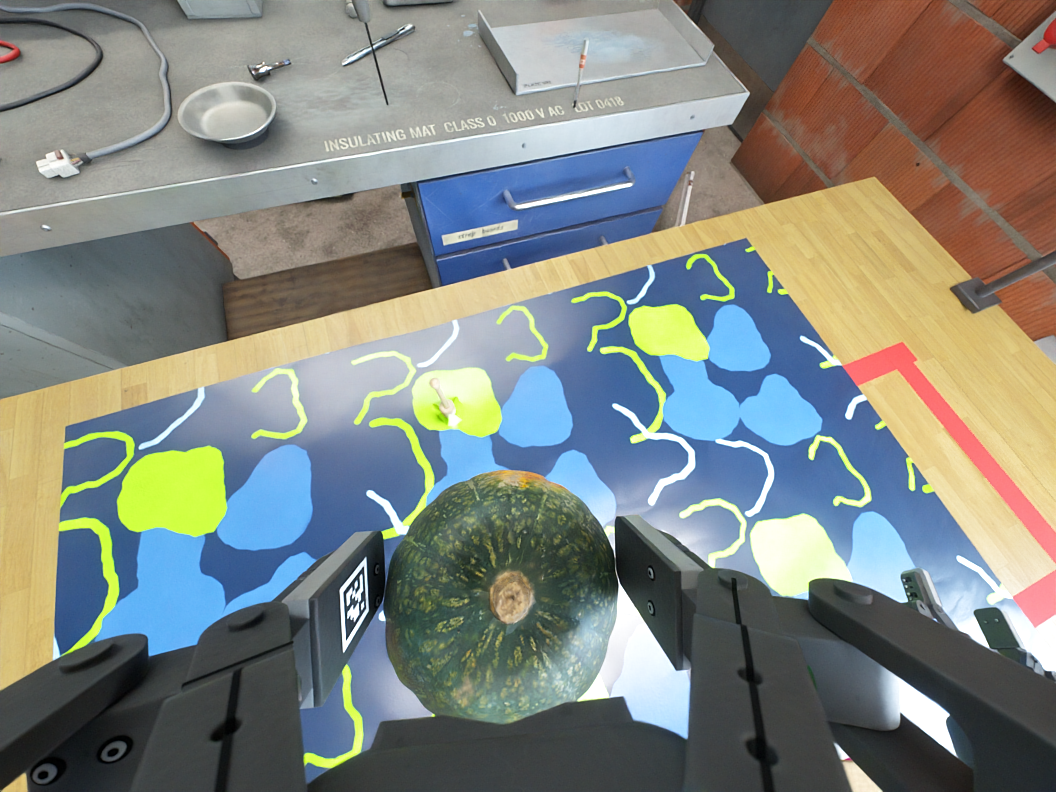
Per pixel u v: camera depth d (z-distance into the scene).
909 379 0.543
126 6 0.501
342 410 0.454
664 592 0.076
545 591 0.087
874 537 0.450
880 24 1.172
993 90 1.003
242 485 0.413
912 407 0.525
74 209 0.380
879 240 0.648
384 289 1.207
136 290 0.812
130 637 0.054
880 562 0.440
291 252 1.424
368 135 0.446
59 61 0.450
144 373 0.452
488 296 0.536
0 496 0.390
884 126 1.241
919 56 1.113
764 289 0.583
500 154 0.495
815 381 0.527
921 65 1.115
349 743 0.339
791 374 0.528
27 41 0.459
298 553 0.393
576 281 0.559
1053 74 0.864
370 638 0.370
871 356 0.553
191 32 0.492
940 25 1.056
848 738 0.055
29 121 0.410
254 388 0.455
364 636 0.370
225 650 0.051
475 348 0.501
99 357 0.684
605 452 0.462
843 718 0.055
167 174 0.398
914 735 0.054
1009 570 0.450
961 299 0.608
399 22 0.540
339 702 0.349
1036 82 0.889
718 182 1.779
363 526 0.408
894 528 0.457
